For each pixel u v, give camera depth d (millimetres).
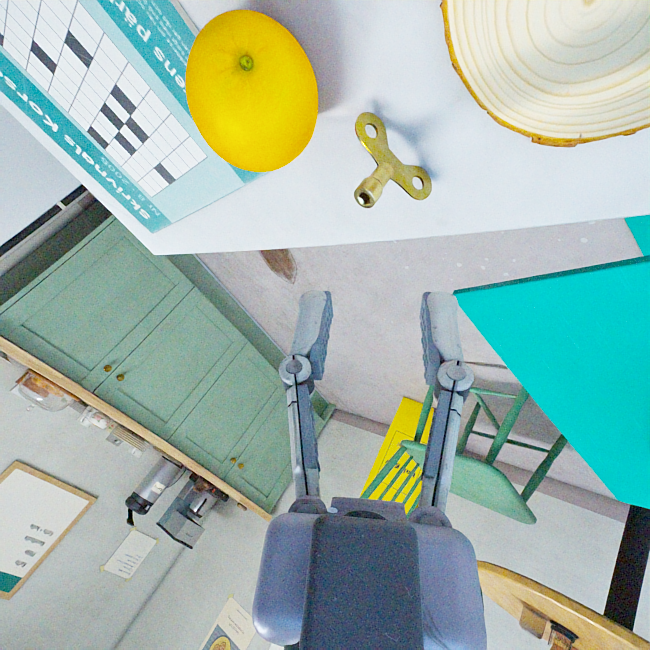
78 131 424
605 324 511
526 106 189
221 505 3268
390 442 2347
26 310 1887
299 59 209
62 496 2598
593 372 585
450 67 203
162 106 327
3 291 2019
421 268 1482
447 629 102
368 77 226
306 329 167
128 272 2136
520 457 2254
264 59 198
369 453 2886
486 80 189
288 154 229
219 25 199
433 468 132
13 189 1201
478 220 257
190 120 321
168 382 2334
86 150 445
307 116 221
